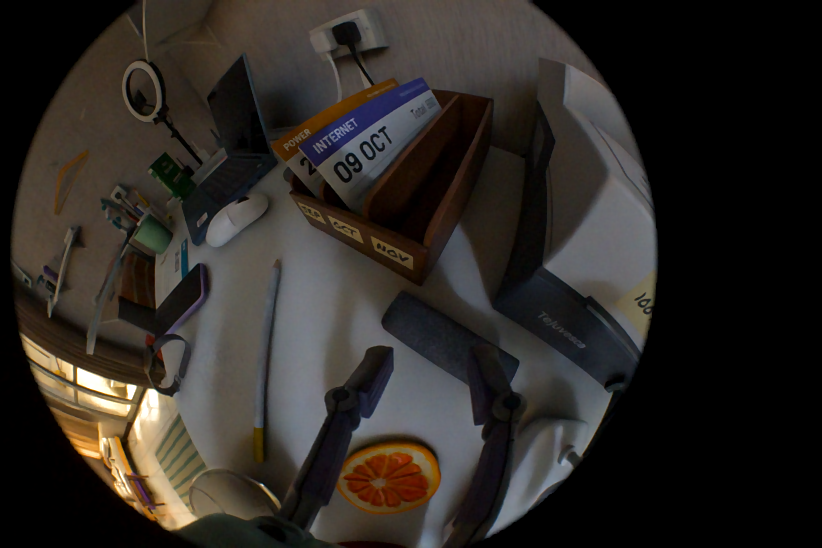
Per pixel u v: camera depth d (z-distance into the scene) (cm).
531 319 7.0
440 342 8.7
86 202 41.3
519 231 10.4
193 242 27.2
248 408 12.2
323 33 15.2
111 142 41.2
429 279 13.3
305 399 11.6
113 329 73.3
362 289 14.9
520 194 13.2
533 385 6.0
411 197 15.0
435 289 12.7
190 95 63.1
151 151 64.6
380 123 13.9
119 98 30.2
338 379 11.8
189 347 17.1
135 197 68.6
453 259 13.3
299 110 43.3
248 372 14.1
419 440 7.6
